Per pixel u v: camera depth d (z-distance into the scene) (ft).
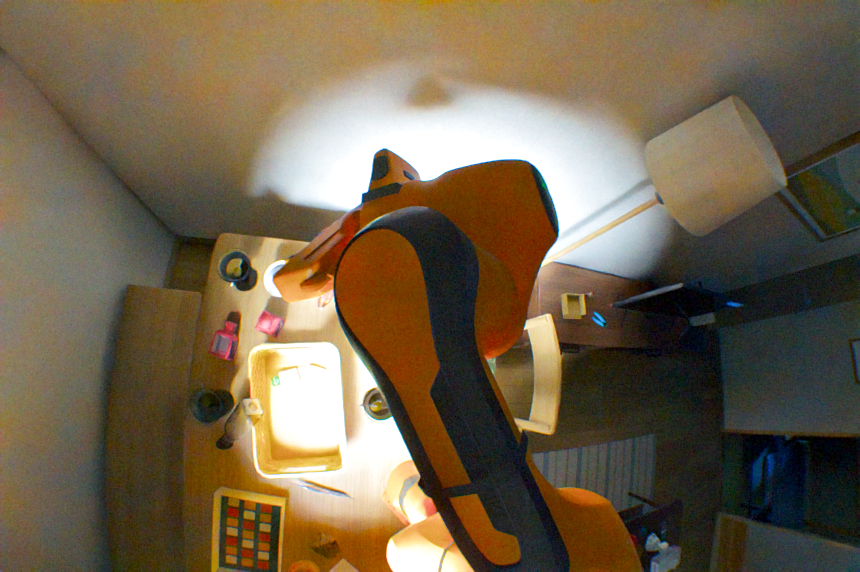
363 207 1.013
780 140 1.748
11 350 1.509
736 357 7.433
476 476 0.482
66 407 2.131
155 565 2.356
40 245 1.763
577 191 3.087
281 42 1.566
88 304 2.508
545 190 0.762
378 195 0.973
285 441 2.475
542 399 3.339
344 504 2.487
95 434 2.553
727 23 1.094
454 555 1.367
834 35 0.876
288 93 1.995
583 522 0.508
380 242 0.561
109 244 2.778
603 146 2.381
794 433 5.279
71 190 2.030
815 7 0.805
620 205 3.231
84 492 2.210
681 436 6.905
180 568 2.453
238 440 2.359
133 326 2.984
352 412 2.720
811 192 2.131
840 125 1.374
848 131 1.387
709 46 1.269
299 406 2.587
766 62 1.211
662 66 1.515
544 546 0.437
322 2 1.335
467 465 0.487
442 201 0.845
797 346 5.651
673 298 4.151
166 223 3.979
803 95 1.301
